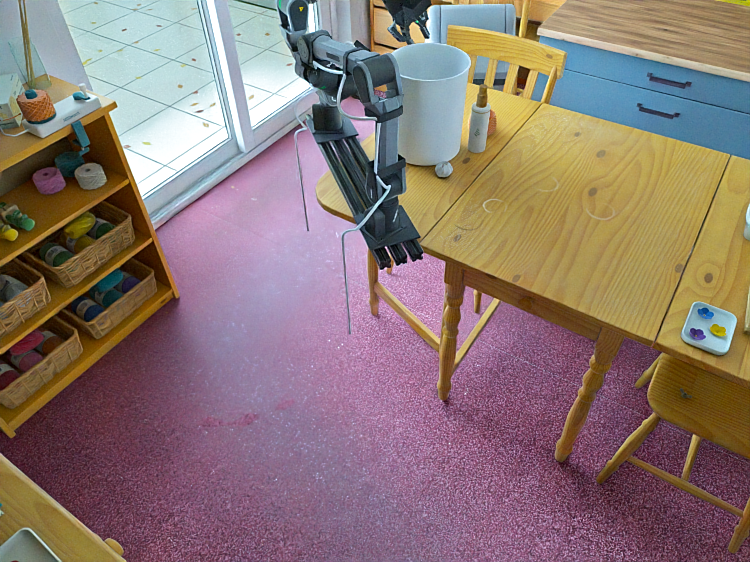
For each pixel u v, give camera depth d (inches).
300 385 83.26
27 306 73.87
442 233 60.98
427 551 67.12
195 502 71.71
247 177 118.41
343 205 64.62
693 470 73.20
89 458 76.10
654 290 54.75
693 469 73.29
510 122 75.76
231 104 114.01
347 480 73.26
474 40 82.75
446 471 73.81
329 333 89.76
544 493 71.56
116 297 88.68
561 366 84.58
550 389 81.91
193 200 113.21
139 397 82.44
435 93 62.31
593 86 89.39
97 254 80.10
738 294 54.20
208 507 71.24
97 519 70.51
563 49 88.39
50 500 37.49
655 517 69.25
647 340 50.95
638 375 83.22
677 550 66.61
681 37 83.67
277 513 70.55
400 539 68.12
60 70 77.81
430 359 85.94
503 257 58.28
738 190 64.93
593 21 88.12
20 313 75.82
